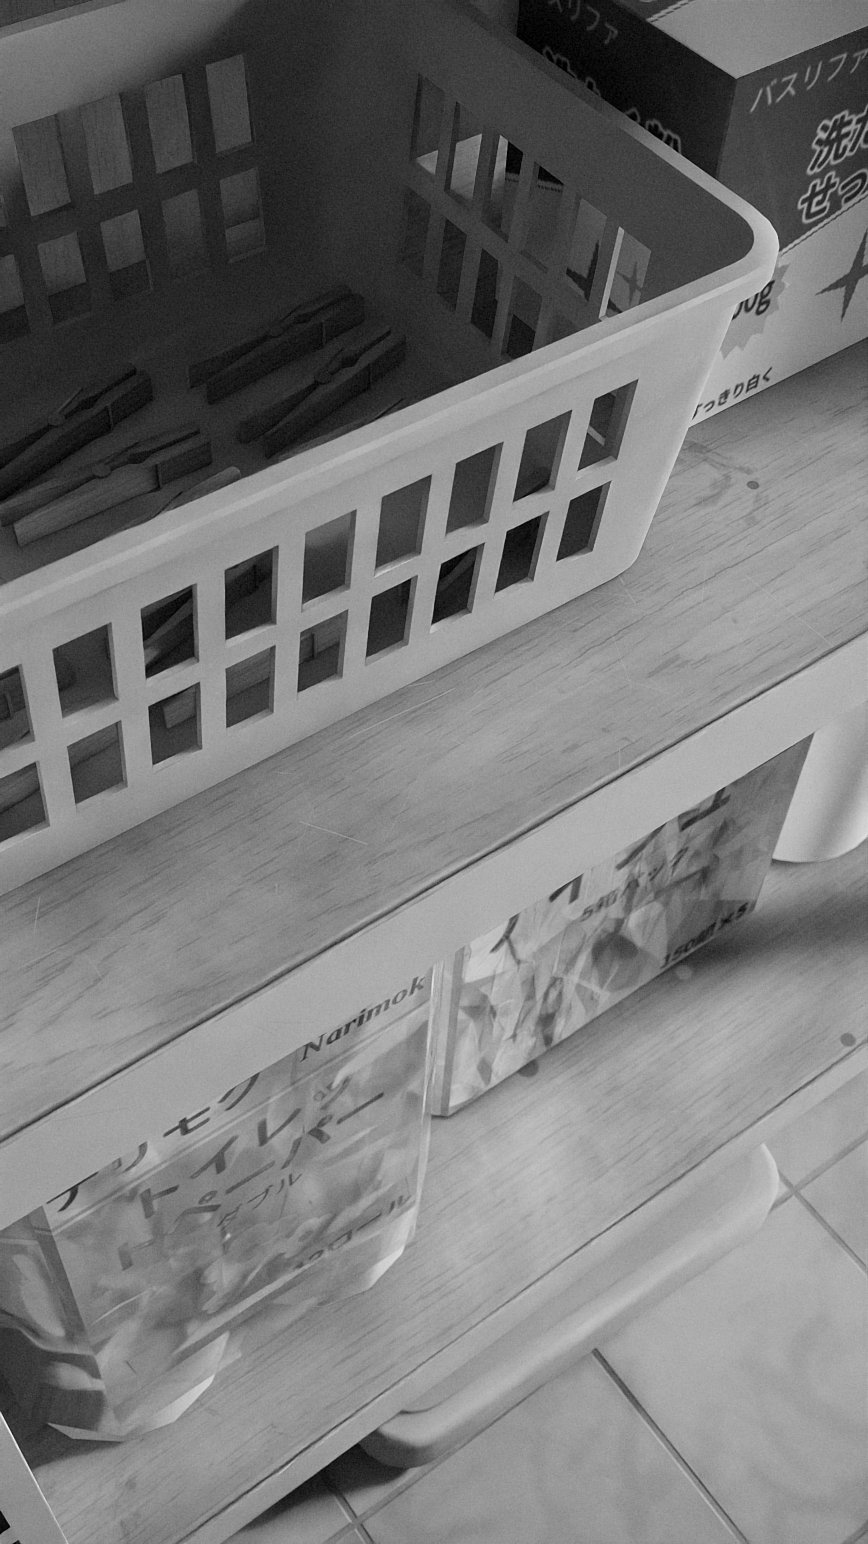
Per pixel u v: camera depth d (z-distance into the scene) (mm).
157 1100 439
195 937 443
